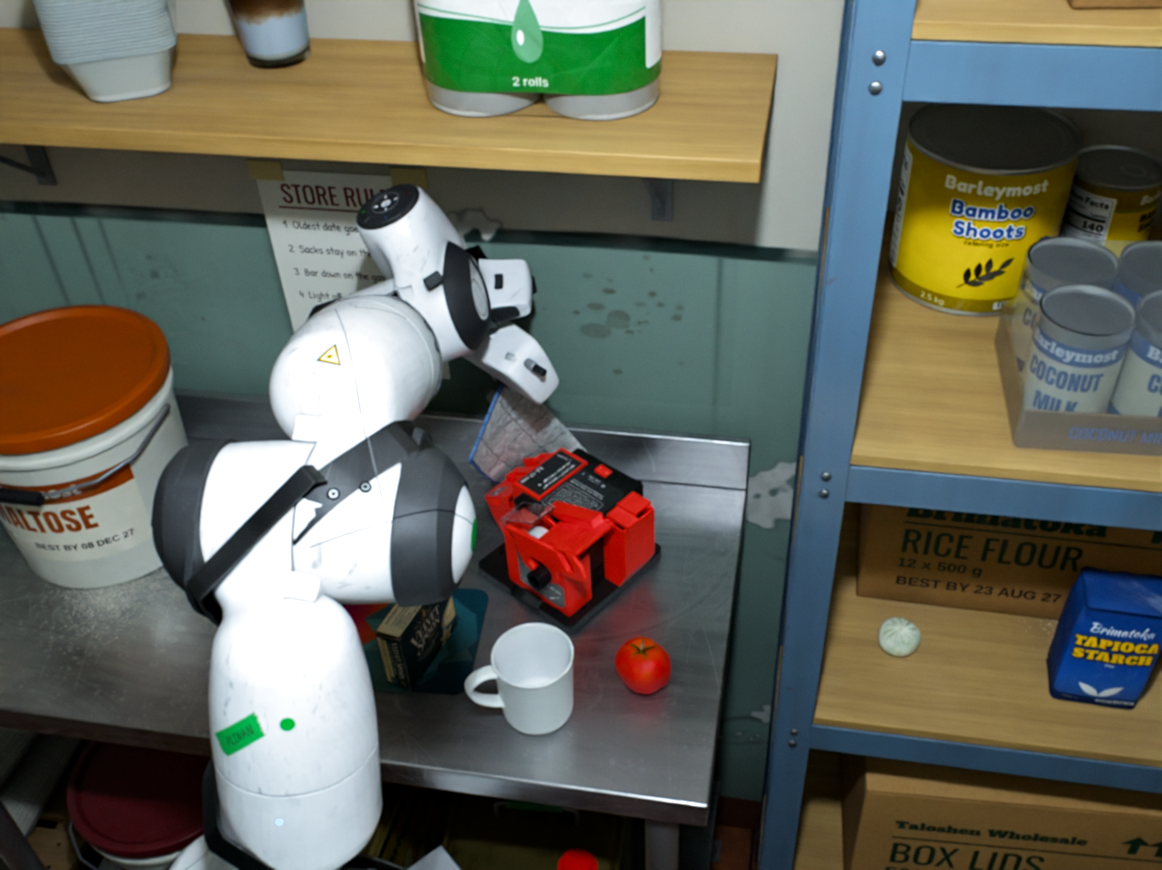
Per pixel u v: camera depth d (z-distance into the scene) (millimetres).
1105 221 1084
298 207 1433
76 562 1433
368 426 809
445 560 771
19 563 1509
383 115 1126
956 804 1299
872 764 1328
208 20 1294
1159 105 739
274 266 1501
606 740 1270
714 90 1140
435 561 766
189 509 765
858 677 1246
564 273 1428
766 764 1916
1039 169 1013
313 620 743
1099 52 725
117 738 1330
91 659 1383
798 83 1220
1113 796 1285
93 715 1322
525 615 1409
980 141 1062
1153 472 941
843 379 919
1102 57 727
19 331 1456
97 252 1539
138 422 1360
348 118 1124
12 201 1509
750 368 1471
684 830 1941
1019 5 747
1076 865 1347
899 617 1306
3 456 1309
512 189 1364
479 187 1371
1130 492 943
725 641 1367
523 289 1243
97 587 1467
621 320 1458
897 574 1295
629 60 1062
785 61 1207
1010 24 726
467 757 1260
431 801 1760
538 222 1387
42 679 1364
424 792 1720
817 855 1506
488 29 1052
